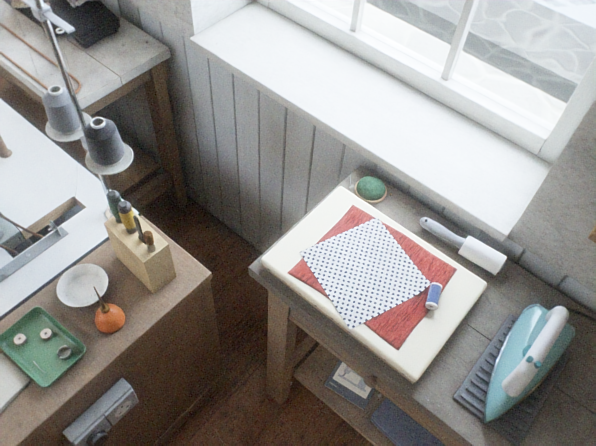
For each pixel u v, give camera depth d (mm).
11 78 1886
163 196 2524
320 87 1584
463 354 1195
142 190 2246
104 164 1211
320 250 1292
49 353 1250
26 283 1354
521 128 1443
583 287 1274
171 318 1392
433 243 1367
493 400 1088
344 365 1849
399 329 1183
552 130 1387
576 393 1156
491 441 1088
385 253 1297
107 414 1306
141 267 1279
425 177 1398
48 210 1488
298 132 1652
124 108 2407
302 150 1696
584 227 1168
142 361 1401
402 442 1664
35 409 1176
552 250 1267
